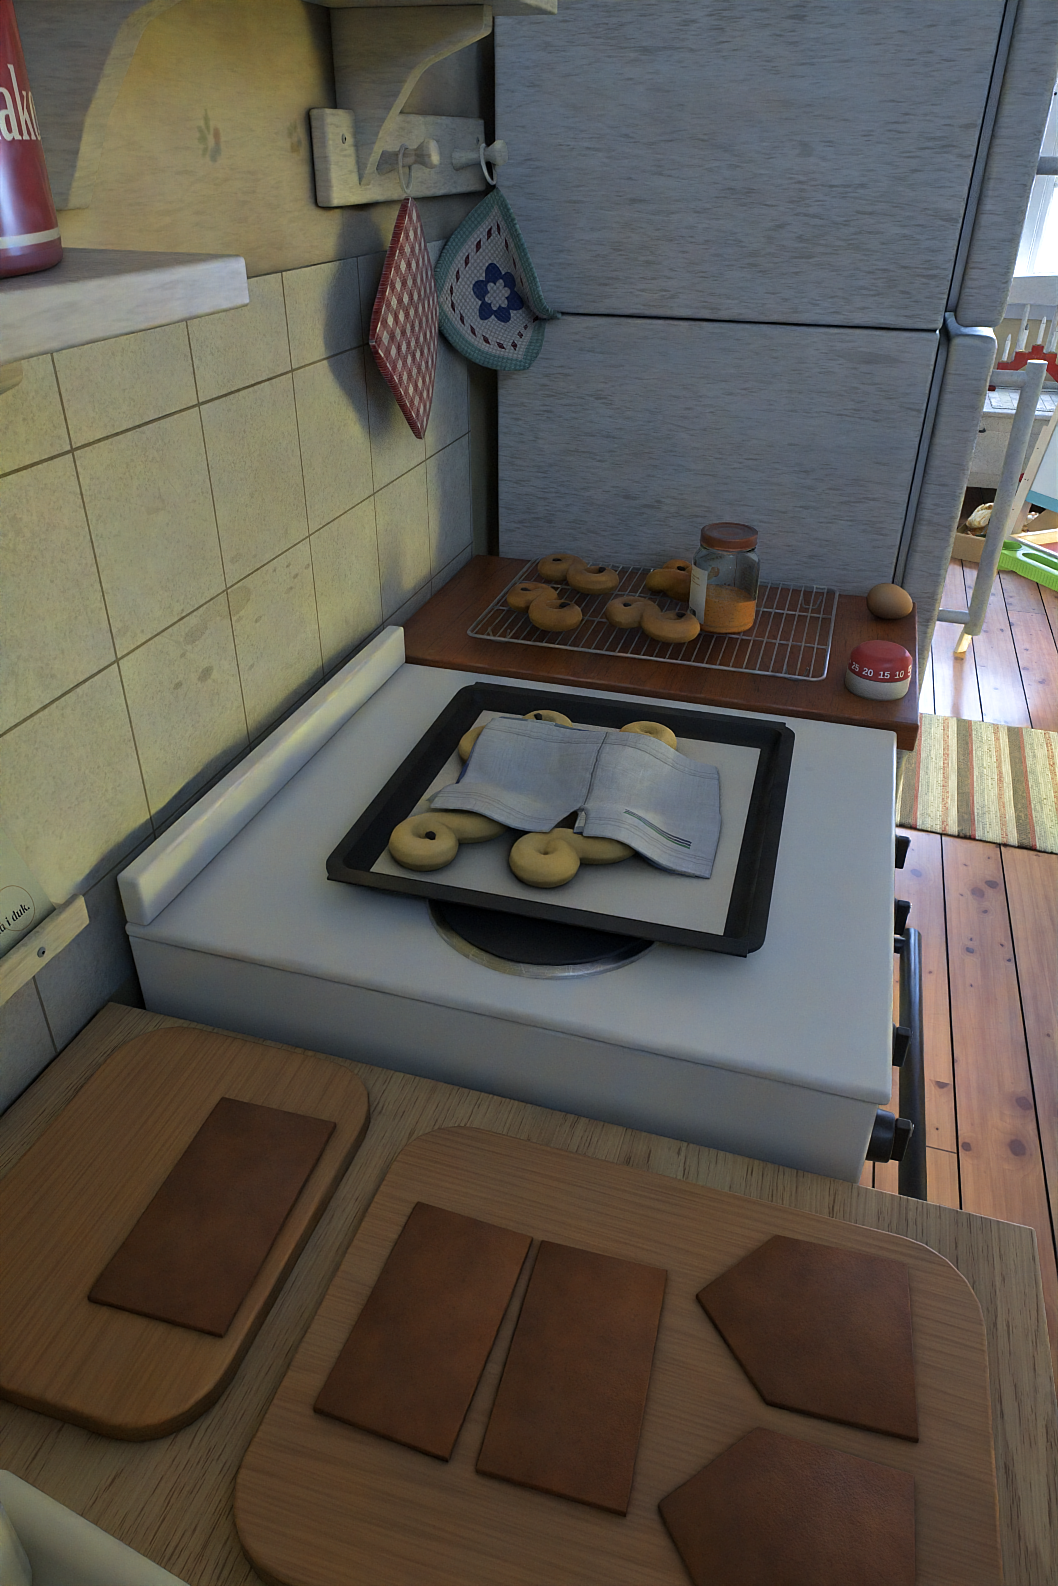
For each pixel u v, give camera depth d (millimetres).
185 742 879
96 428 719
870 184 1156
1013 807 2561
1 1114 747
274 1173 665
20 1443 549
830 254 1199
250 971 783
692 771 962
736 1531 496
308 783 976
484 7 893
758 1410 548
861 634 1262
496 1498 511
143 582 793
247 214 862
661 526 1411
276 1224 634
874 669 1095
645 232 1244
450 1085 758
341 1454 528
